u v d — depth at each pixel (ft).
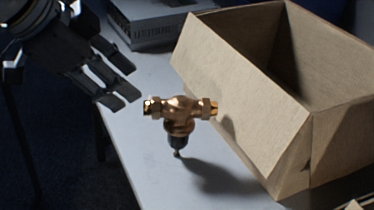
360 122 1.730
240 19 2.578
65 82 8.238
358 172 2.183
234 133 1.935
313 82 2.604
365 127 1.761
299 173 1.872
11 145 6.519
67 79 8.341
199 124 2.439
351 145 1.754
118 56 1.629
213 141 2.313
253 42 2.789
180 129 1.939
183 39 2.386
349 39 2.236
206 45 2.172
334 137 1.671
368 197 1.276
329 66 2.433
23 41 1.266
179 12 3.189
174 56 2.470
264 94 1.766
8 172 6.014
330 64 2.421
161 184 1.998
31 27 1.211
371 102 1.725
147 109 1.882
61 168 6.167
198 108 1.899
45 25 1.228
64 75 1.394
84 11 1.307
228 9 2.464
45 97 7.733
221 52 2.052
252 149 1.817
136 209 5.608
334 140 1.678
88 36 1.352
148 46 3.225
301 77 2.704
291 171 1.813
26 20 1.185
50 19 1.233
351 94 2.323
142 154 2.174
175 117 1.908
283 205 1.943
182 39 2.396
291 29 2.679
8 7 1.126
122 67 1.685
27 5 1.176
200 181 2.036
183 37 2.386
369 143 1.818
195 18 2.280
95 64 1.388
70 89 8.033
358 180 2.130
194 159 2.171
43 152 6.437
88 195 5.756
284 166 1.807
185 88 2.697
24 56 1.356
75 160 6.338
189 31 2.329
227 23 2.541
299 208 1.934
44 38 1.223
